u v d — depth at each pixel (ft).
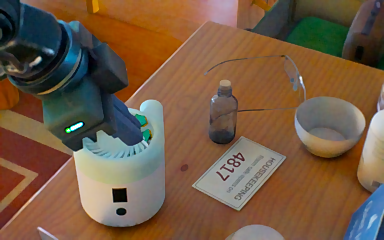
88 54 1.765
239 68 3.430
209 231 2.553
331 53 5.410
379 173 2.630
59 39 1.663
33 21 1.625
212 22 3.790
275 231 2.353
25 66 1.613
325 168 2.848
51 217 2.590
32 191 6.488
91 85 1.756
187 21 9.147
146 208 2.507
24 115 7.420
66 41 1.713
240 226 2.577
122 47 8.592
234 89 3.285
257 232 2.348
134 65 8.273
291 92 3.276
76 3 9.483
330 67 3.458
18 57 1.621
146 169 2.364
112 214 2.476
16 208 6.304
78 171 2.433
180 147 2.935
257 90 3.283
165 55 8.466
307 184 2.768
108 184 2.359
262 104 3.194
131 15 9.244
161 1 9.578
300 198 2.703
